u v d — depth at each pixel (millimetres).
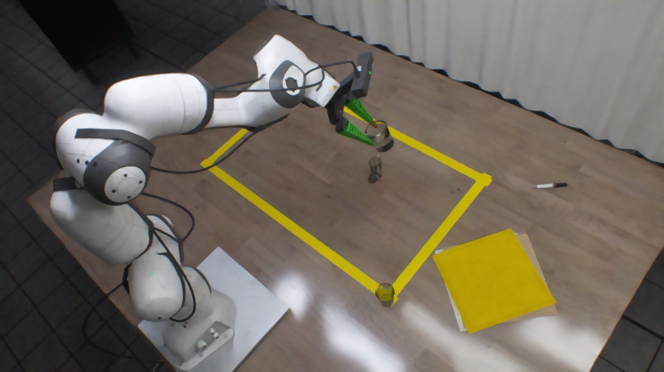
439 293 1263
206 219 1546
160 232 996
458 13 1474
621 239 1253
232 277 1387
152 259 1008
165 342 1248
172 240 1069
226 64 1985
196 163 1696
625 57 1199
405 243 1365
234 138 1730
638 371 1751
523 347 1148
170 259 1022
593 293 1189
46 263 2556
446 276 1283
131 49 3350
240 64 1968
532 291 1217
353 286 1319
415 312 1246
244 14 2574
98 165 743
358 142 1611
